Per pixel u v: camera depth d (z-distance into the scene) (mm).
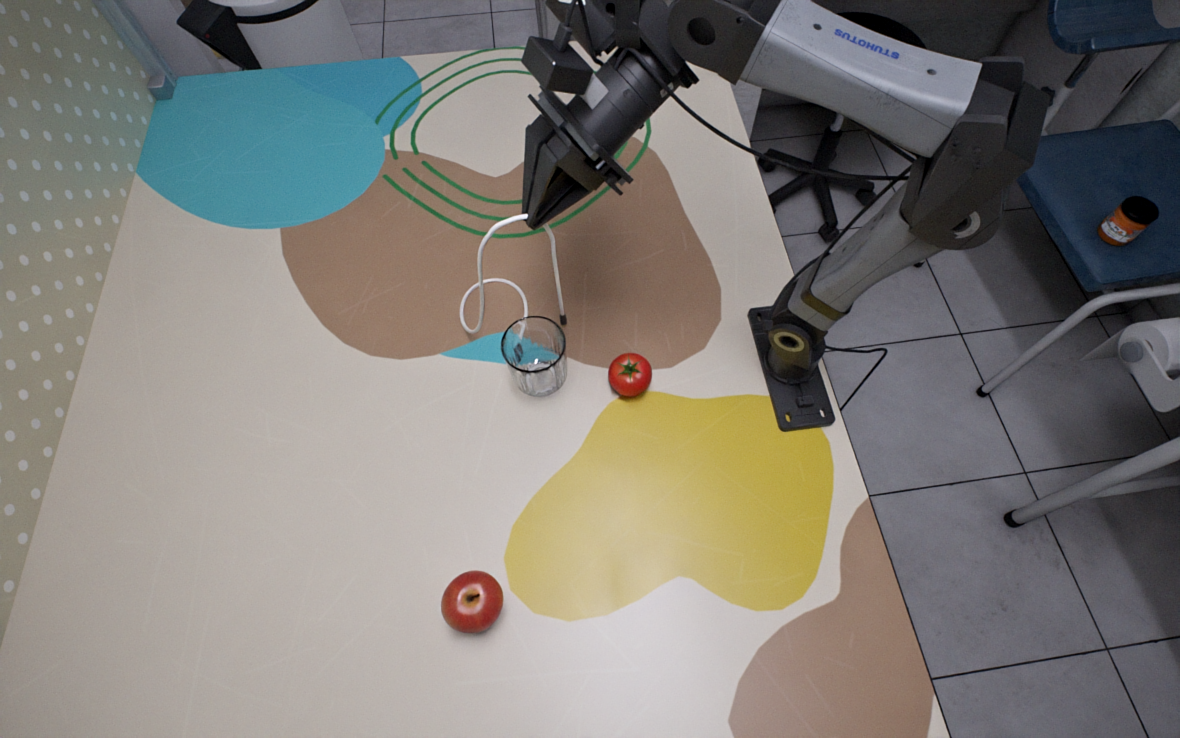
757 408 827
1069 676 1333
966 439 1581
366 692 671
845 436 809
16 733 653
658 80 535
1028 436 1585
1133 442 1579
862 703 668
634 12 498
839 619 707
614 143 567
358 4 2390
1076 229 1271
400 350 865
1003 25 1997
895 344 1708
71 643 692
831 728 658
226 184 1005
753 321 877
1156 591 1413
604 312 895
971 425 1598
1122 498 1512
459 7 2384
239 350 864
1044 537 1468
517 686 675
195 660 685
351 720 659
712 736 654
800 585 724
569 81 499
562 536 749
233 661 685
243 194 995
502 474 784
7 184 774
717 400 832
